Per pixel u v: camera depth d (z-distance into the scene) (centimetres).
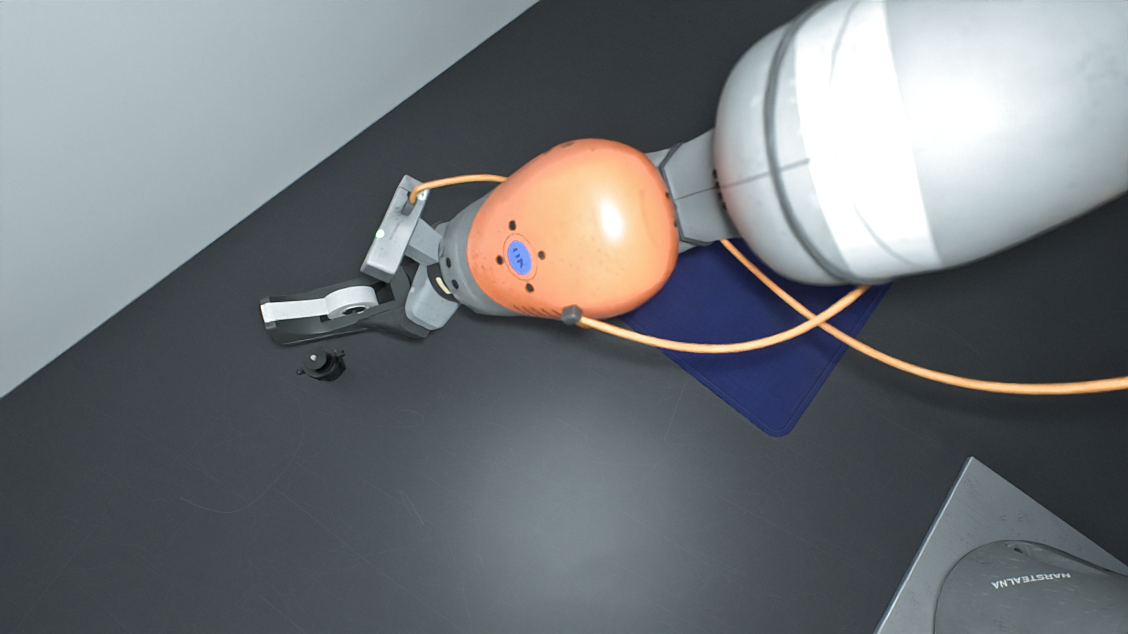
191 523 59.1
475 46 90.8
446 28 83.2
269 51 63.8
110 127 55.8
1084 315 70.7
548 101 85.9
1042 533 58.6
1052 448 63.3
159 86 56.9
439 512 59.8
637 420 64.3
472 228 37.2
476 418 64.3
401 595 56.4
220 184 69.8
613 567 57.6
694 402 65.3
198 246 73.1
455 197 77.8
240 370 66.6
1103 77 16.5
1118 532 59.5
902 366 32.3
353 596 56.3
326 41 68.7
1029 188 18.0
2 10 44.3
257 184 74.2
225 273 72.3
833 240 22.0
